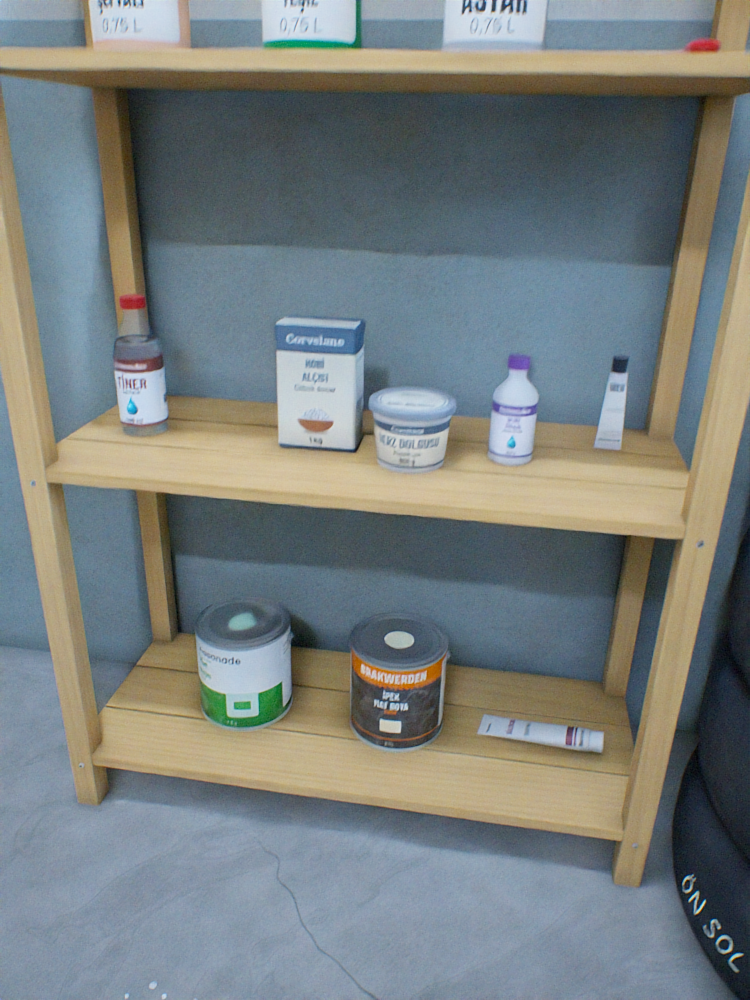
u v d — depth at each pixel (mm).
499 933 1047
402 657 1174
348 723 1270
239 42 1090
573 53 724
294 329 1011
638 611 1278
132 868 1128
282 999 960
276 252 1198
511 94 1061
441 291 1181
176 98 1133
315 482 980
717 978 995
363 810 1235
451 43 827
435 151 1105
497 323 1186
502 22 796
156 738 1229
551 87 906
